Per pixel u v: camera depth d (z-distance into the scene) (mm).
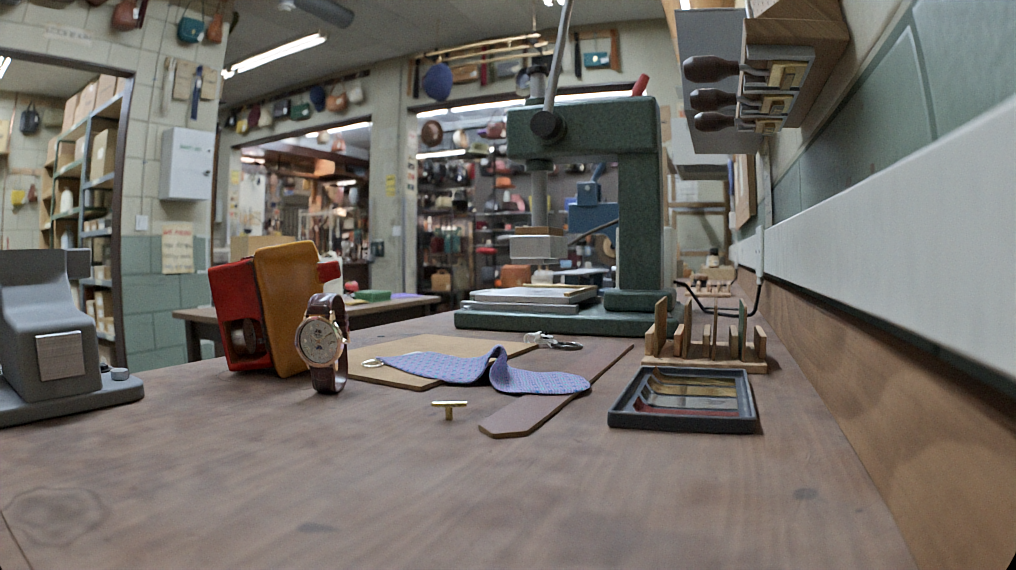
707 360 486
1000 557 66
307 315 406
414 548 183
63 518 143
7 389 250
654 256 762
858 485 199
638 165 764
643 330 689
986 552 75
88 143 2858
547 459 281
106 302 2782
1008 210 79
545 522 207
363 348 596
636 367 514
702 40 802
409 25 3939
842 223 268
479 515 214
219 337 1880
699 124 537
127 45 2183
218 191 5750
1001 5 86
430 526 202
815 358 389
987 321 91
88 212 3198
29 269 292
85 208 2909
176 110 2620
